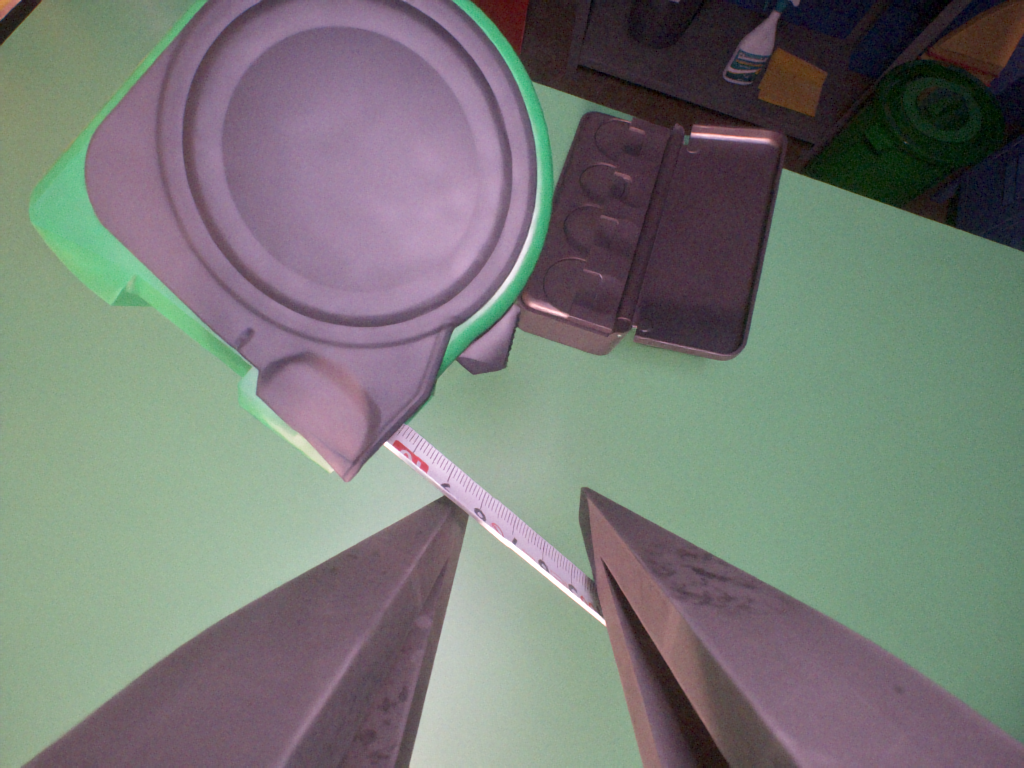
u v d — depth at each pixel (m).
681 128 0.281
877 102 1.013
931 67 1.046
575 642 0.246
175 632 0.239
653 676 0.068
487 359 0.076
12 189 0.302
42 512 0.252
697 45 1.422
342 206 0.061
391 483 0.264
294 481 0.262
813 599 0.257
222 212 0.059
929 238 0.323
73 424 0.265
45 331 0.278
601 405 0.281
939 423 0.287
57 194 0.058
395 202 0.062
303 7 0.056
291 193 0.060
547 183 0.067
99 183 0.057
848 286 0.310
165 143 0.057
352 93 0.059
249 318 0.063
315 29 0.057
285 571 0.249
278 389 0.066
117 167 0.057
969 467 0.281
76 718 0.228
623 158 0.277
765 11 1.474
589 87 1.474
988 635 0.256
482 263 0.065
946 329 0.305
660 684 0.067
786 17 1.468
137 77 0.057
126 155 0.057
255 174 0.059
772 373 0.291
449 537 0.085
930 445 0.283
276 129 0.058
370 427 0.068
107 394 0.270
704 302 0.246
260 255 0.061
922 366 0.297
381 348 0.066
